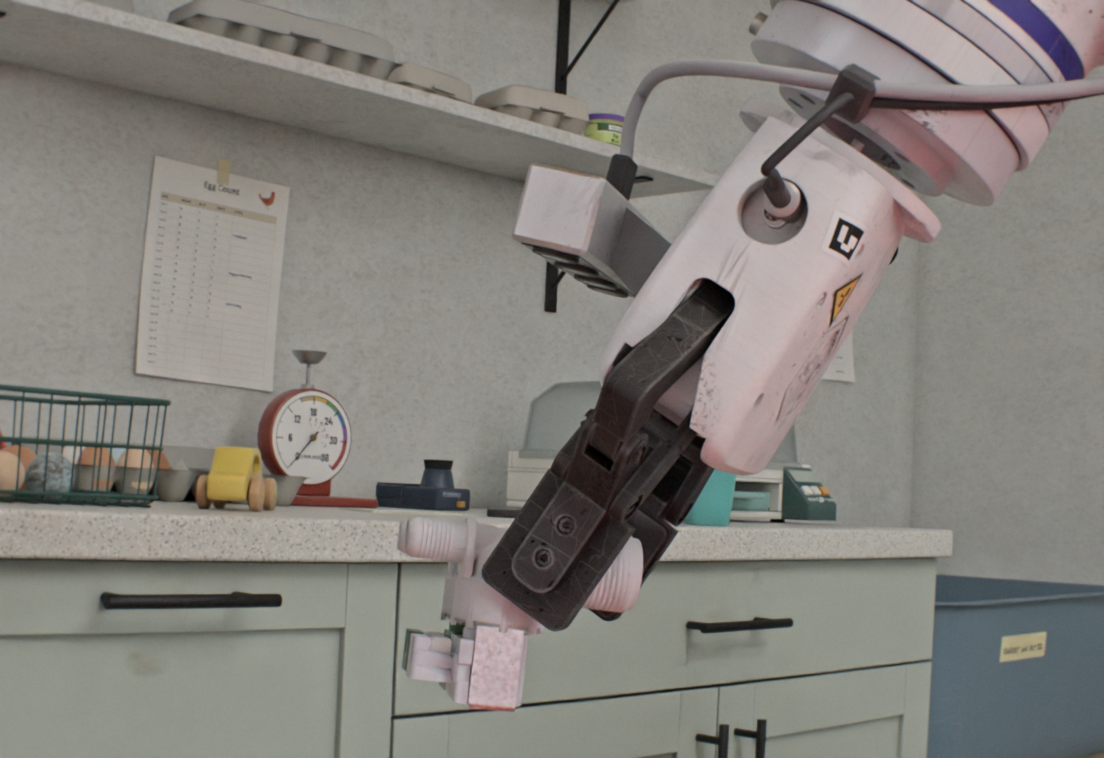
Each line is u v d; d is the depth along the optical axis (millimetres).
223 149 1988
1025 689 2415
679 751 1726
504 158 2216
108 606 1164
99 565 1205
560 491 456
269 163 2042
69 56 1726
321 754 1371
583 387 2481
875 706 2028
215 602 1234
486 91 2335
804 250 439
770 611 1855
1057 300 3006
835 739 1971
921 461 3200
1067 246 2999
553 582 454
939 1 434
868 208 442
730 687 1796
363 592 1402
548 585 454
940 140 443
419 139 2114
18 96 1772
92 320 1845
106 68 1778
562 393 2446
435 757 1460
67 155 1821
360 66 1910
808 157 445
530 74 2405
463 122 2002
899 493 3177
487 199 2333
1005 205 3106
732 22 2789
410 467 2214
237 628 1300
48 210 1802
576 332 2471
